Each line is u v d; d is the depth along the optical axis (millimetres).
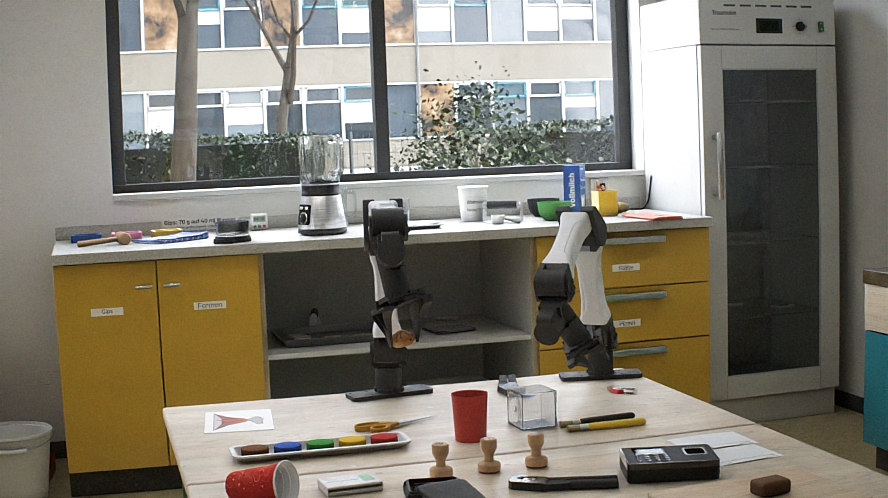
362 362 5162
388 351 2963
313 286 5083
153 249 4253
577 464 2332
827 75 5009
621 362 4778
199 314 4342
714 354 4967
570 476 2198
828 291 5088
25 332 4812
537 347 4703
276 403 2966
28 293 4804
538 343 4692
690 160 4994
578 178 5127
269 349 4571
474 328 4841
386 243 2597
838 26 5131
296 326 5077
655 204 5333
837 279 5095
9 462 4172
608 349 3123
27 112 4748
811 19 4969
